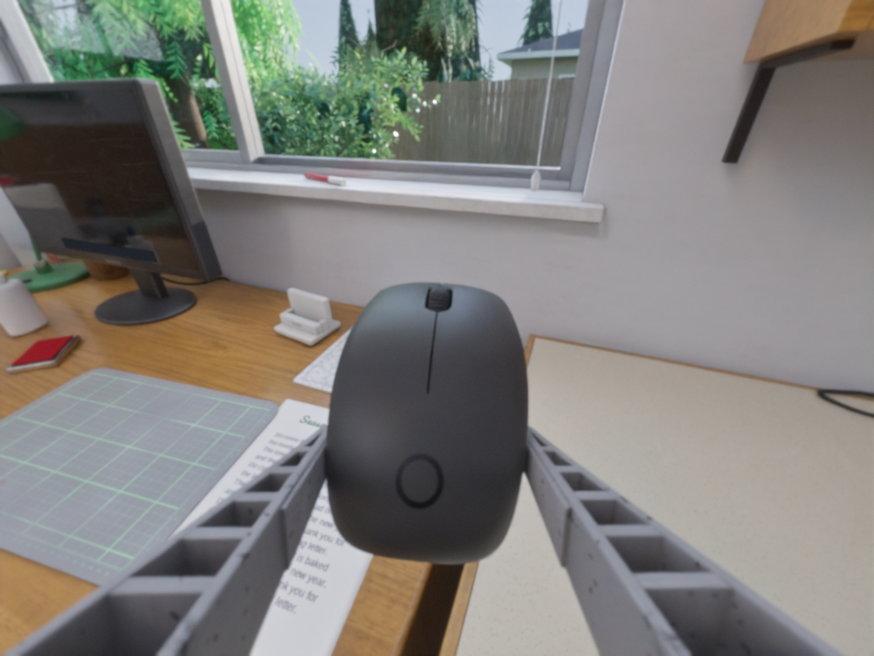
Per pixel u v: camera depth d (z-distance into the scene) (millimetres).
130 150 538
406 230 657
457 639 272
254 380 554
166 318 716
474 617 284
